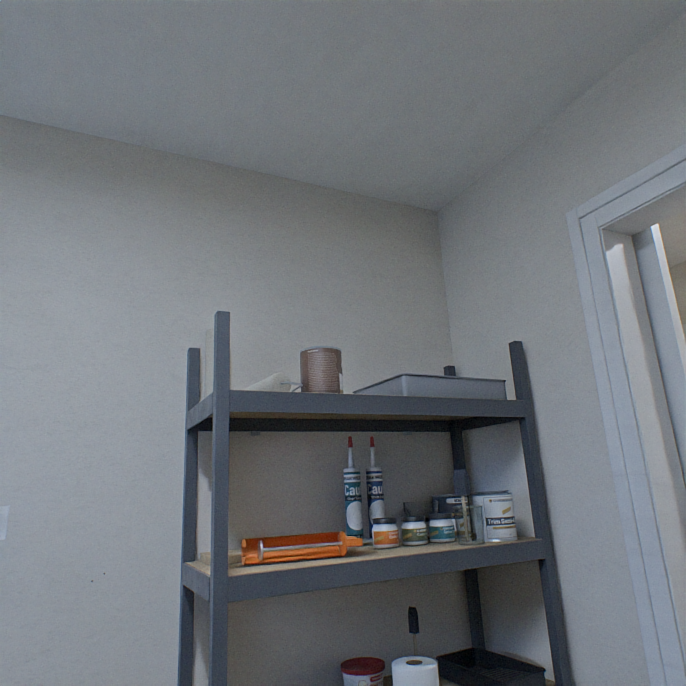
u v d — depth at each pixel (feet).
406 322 6.274
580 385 4.769
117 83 4.571
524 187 5.582
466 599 5.656
